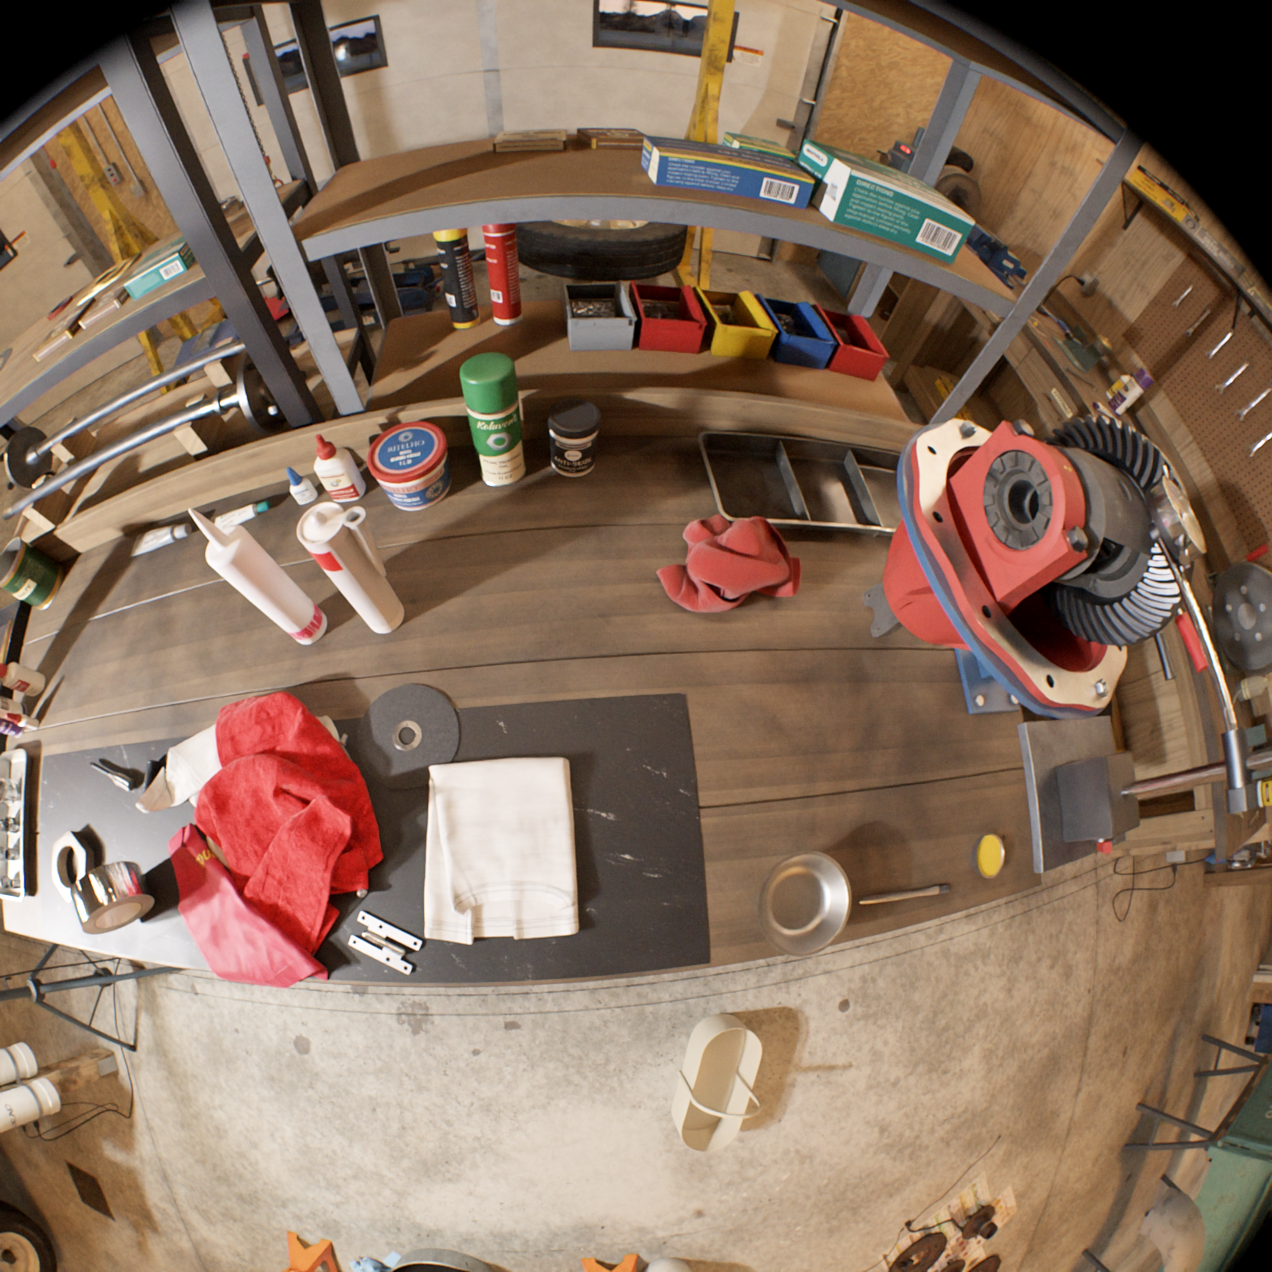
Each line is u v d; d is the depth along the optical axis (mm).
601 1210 1241
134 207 962
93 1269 977
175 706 628
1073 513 207
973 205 881
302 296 409
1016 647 290
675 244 1345
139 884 527
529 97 1031
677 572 629
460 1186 1259
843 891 544
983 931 1385
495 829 587
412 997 1381
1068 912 1378
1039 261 860
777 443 673
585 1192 1256
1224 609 547
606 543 662
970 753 609
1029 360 965
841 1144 1262
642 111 1115
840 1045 1335
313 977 563
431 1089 1327
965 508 310
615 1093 1326
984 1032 1312
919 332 1473
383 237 359
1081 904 1381
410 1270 1147
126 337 357
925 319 1394
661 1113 1310
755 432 679
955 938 1385
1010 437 235
